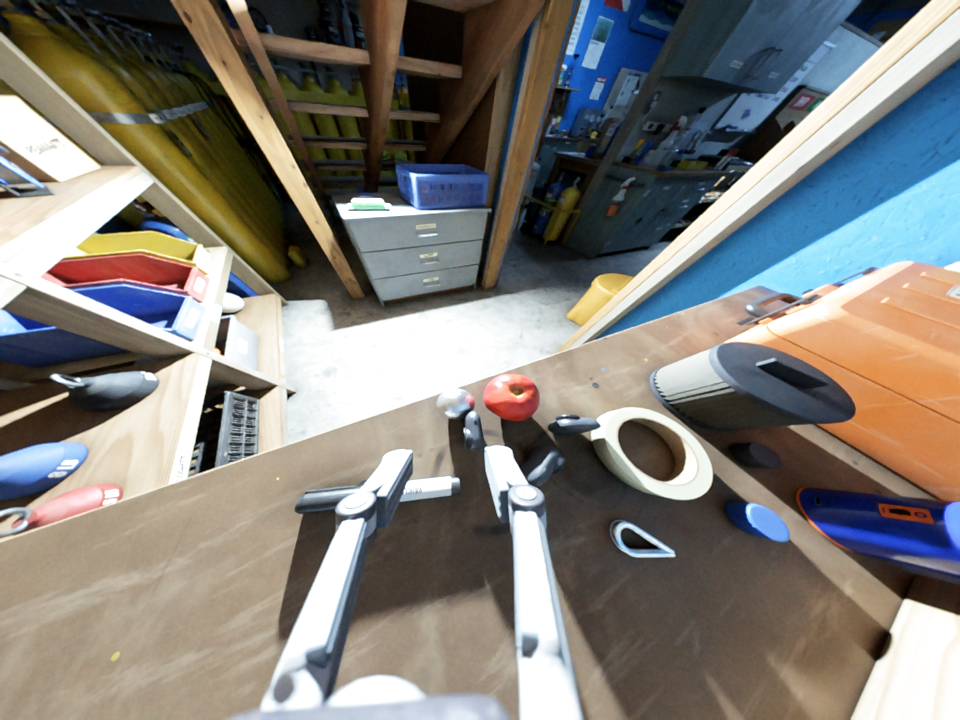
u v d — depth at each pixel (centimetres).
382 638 14.3
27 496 40.9
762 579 17.5
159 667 13.1
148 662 13.1
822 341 23.7
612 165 184.6
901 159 39.3
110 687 12.5
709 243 59.9
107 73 81.1
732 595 16.7
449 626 14.8
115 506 17.8
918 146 37.8
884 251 43.9
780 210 52.0
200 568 15.8
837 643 15.5
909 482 23.4
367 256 117.0
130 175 73.0
